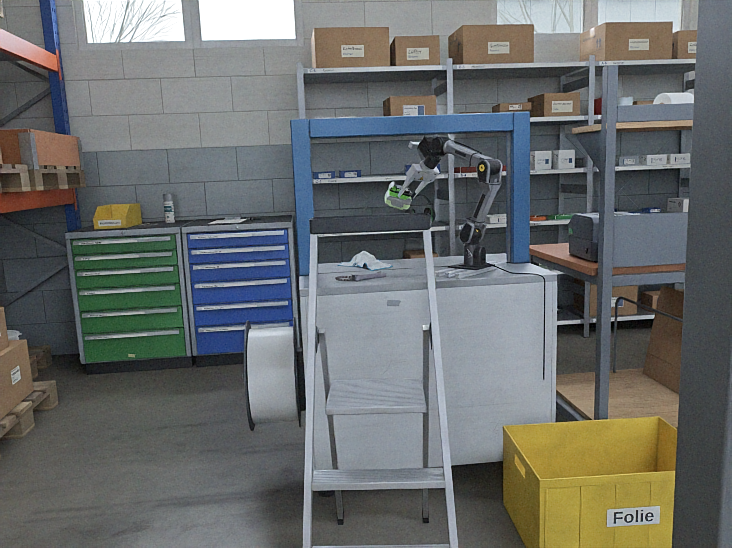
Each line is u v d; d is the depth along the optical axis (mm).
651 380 2910
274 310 4055
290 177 4517
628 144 4745
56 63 4095
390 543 2088
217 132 4410
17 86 4221
